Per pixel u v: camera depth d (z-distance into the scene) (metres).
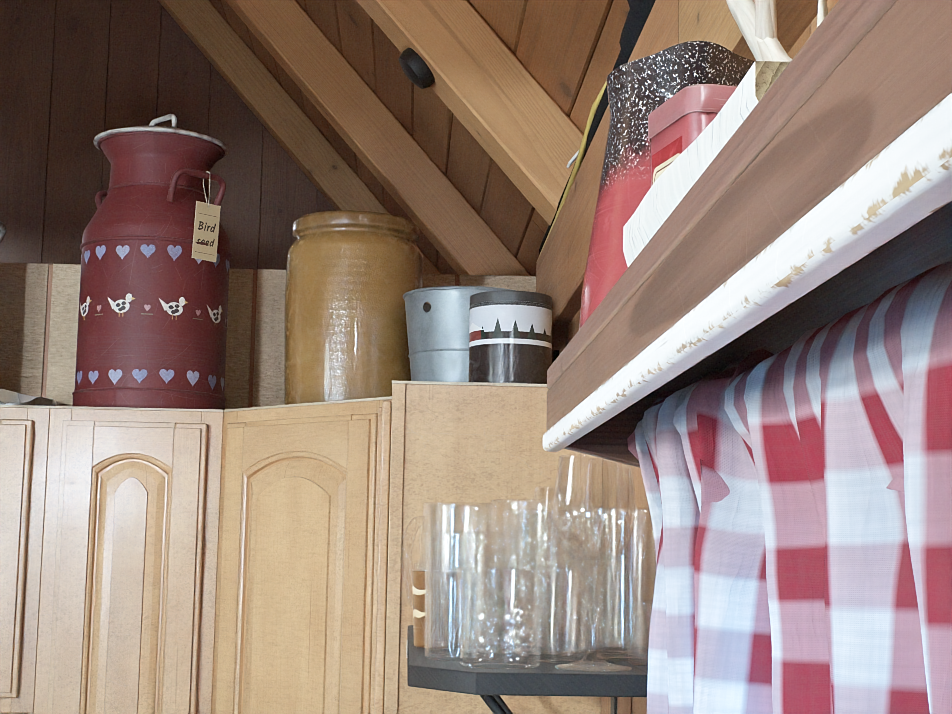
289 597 2.461
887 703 0.598
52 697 2.569
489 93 2.718
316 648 2.404
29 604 2.602
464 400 2.155
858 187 0.357
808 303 0.761
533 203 2.815
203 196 2.814
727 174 0.522
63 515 2.604
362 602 2.342
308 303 2.613
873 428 0.613
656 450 1.058
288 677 2.441
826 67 0.399
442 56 2.722
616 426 1.179
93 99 5.580
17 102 5.565
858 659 0.611
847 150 0.377
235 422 2.635
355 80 4.083
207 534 2.632
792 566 0.745
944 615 0.501
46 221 5.513
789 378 0.723
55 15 5.617
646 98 1.036
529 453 2.149
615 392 0.774
